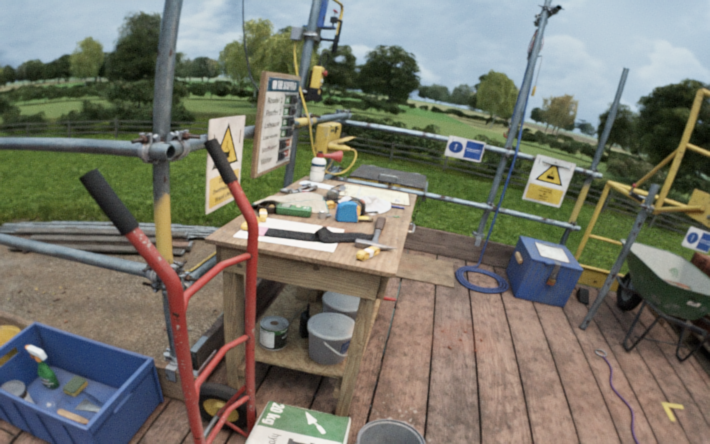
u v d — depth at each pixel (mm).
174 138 998
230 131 1206
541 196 2886
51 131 21376
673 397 1990
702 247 2831
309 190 1707
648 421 1788
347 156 20108
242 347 1487
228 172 852
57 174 11876
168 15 774
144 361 1341
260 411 1553
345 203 1389
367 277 1167
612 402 1898
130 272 1173
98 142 948
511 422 1695
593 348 2361
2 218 8027
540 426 1691
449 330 2310
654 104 43765
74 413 1310
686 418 1827
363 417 1615
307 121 1958
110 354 1359
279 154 1650
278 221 1340
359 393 1741
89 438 1030
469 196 15879
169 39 817
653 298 2243
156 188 1058
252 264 960
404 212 1652
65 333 1354
